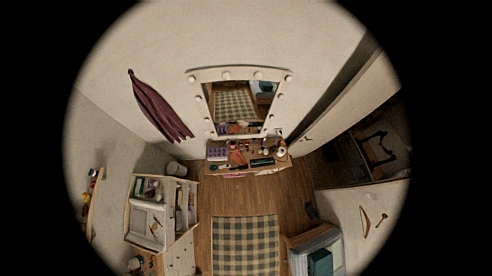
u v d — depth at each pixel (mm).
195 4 135
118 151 572
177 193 1096
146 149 974
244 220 1302
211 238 1139
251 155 1077
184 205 1036
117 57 185
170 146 1205
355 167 1672
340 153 1900
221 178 1650
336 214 886
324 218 1094
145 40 192
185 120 774
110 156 482
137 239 421
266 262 924
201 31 237
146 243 422
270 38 279
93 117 312
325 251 542
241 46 319
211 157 995
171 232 610
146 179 754
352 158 1609
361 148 988
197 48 303
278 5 146
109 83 265
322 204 1210
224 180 1633
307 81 479
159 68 336
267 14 185
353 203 668
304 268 529
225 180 1634
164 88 455
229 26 233
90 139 301
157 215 586
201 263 901
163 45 244
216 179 1638
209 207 1397
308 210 1290
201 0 126
